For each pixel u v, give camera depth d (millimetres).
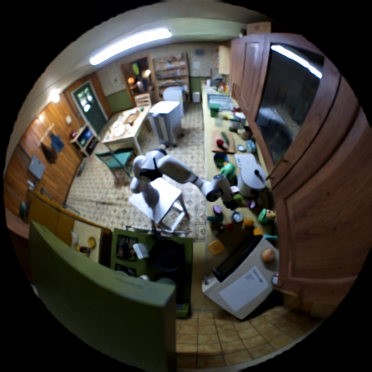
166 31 484
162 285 209
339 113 74
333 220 144
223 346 171
